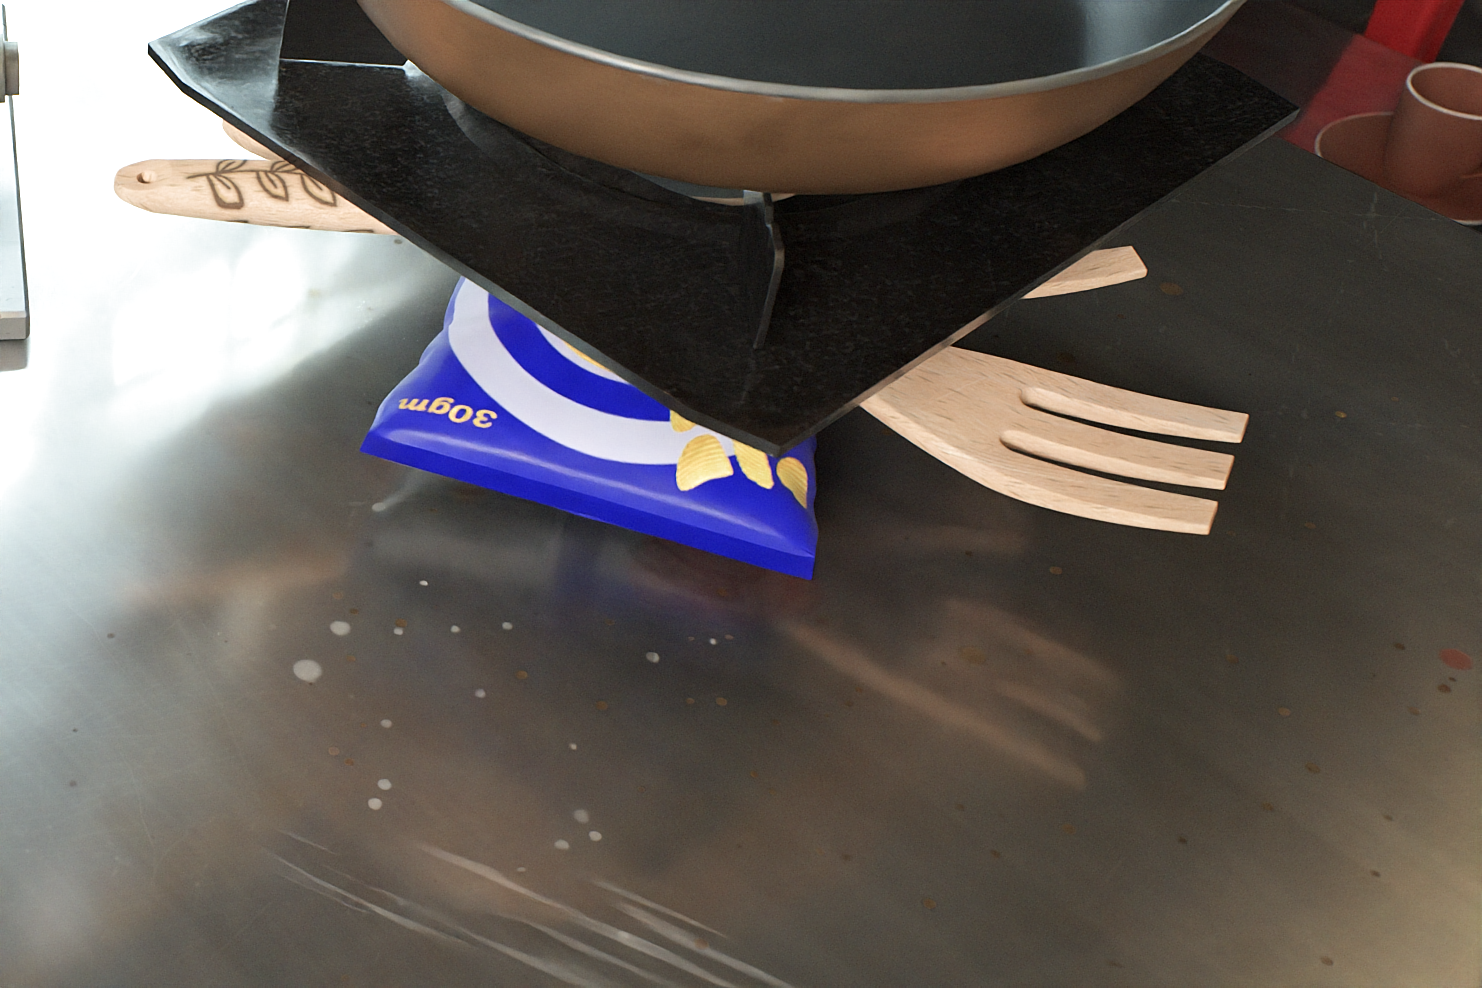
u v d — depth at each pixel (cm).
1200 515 58.6
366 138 65.1
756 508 61.6
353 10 66.8
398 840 56.3
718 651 61.5
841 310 59.5
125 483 65.9
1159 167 64.6
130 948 53.6
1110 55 62.4
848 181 56.0
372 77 67.6
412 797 57.3
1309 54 200.1
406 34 58.8
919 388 62.6
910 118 53.4
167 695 59.7
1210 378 70.9
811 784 58.1
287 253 74.7
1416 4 205.4
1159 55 54.4
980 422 61.8
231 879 55.2
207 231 75.5
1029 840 56.9
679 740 59.0
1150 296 74.0
